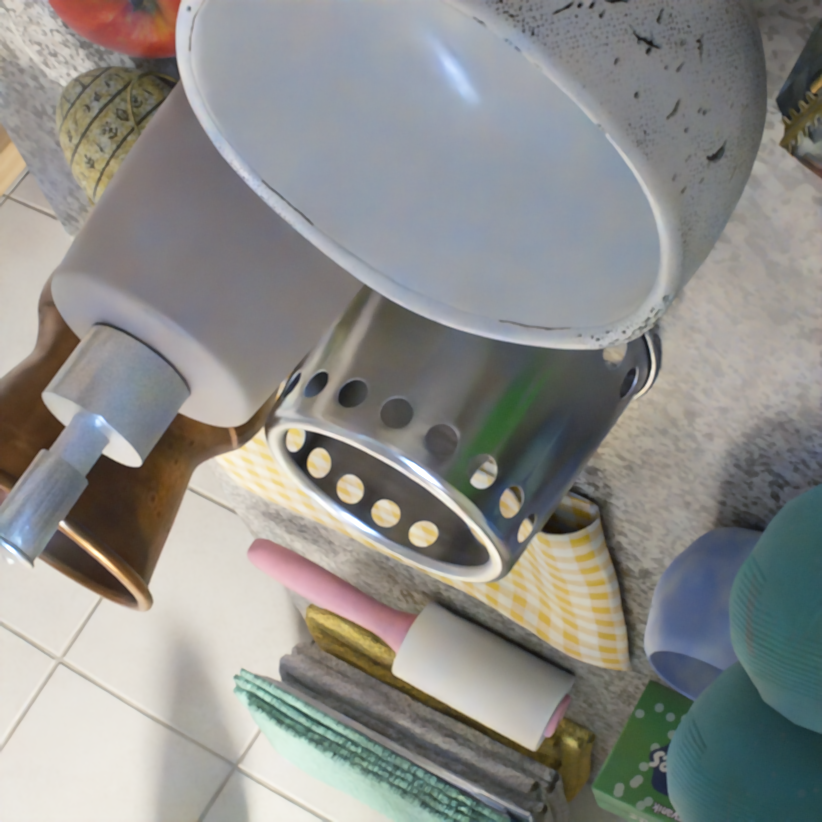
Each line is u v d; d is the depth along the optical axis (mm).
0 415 521
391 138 340
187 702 1161
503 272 329
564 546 589
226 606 1201
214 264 339
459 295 326
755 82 258
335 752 911
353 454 493
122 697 1172
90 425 349
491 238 335
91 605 1222
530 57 225
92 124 451
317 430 414
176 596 1213
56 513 342
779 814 95
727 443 477
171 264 337
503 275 328
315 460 726
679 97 238
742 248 377
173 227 339
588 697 849
